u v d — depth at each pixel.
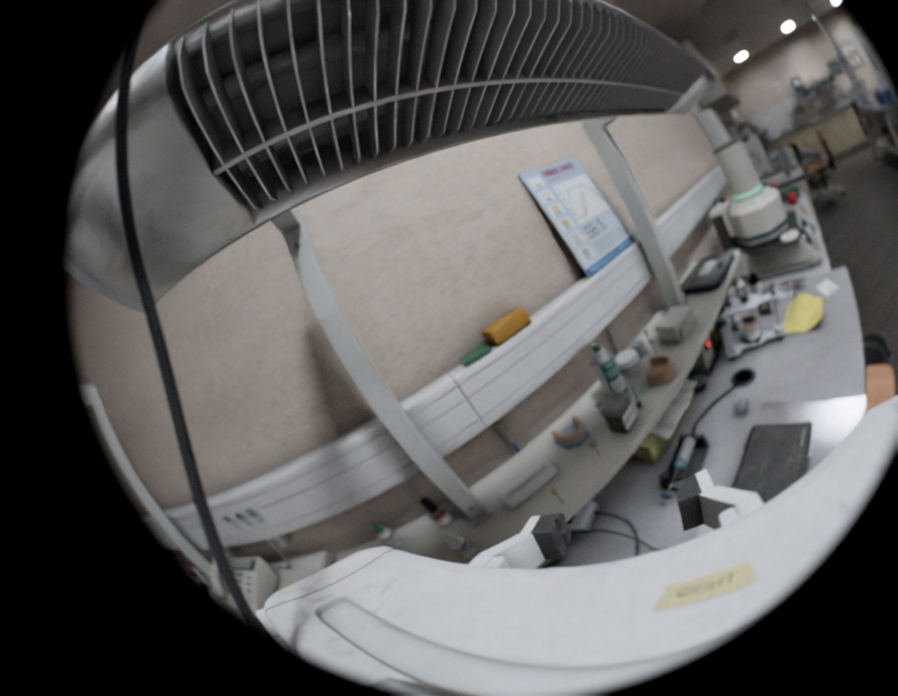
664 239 0.736
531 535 0.072
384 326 0.447
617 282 0.608
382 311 0.451
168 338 0.235
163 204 0.054
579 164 0.718
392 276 0.470
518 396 0.455
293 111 0.097
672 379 0.419
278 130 0.091
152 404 0.161
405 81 0.126
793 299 0.505
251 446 0.281
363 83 0.136
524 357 0.476
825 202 1.605
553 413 0.539
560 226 0.612
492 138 0.625
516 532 0.267
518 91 0.177
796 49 1.529
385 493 0.367
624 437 0.361
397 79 0.110
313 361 0.381
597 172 0.755
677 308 0.557
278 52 0.070
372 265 0.459
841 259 0.939
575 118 0.261
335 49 0.088
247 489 0.214
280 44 0.073
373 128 0.136
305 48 0.078
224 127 0.085
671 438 0.465
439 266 0.510
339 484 0.297
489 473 0.455
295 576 0.152
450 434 0.394
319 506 0.267
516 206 0.608
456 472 0.431
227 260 0.337
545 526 0.076
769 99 2.891
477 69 0.147
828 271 0.420
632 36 0.163
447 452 0.384
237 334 0.325
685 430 0.461
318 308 0.287
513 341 0.474
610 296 0.589
